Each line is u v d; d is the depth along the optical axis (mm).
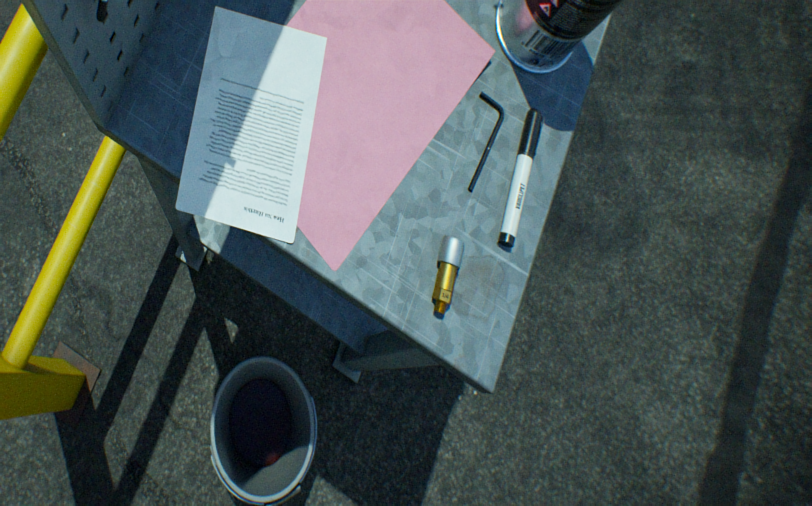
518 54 756
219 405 1348
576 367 1542
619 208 1625
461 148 746
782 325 1576
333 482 1477
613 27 1727
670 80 1698
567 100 761
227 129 744
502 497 1478
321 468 1482
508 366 1539
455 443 1500
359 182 735
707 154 1658
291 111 750
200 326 1542
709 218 1624
